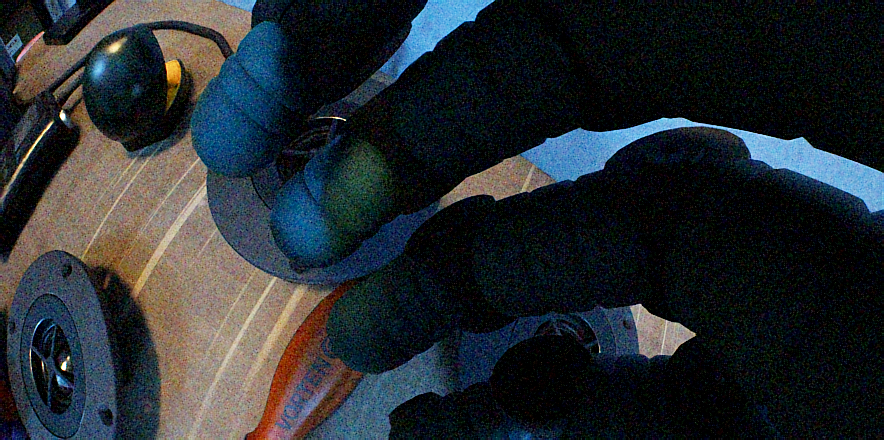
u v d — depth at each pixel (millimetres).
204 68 115
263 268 81
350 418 96
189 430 69
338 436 92
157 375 71
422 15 127
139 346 71
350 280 96
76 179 68
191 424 71
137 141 85
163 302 81
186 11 119
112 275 72
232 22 130
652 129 125
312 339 80
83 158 72
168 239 88
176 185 95
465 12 118
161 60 71
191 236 93
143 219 85
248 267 100
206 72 115
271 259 83
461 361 94
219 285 93
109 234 75
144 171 89
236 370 86
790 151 83
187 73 110
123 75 55
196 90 110
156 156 94
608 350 116
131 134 74
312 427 76
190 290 88
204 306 88
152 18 106
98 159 77
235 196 84
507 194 154
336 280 90
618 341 119
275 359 93
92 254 68
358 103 112
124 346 67
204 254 94
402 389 107
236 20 132
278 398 73
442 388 112
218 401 79
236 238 80
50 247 53
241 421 80
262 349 93
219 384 82
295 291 104
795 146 79
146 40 58
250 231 83
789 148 82
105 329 51
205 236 96
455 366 94
